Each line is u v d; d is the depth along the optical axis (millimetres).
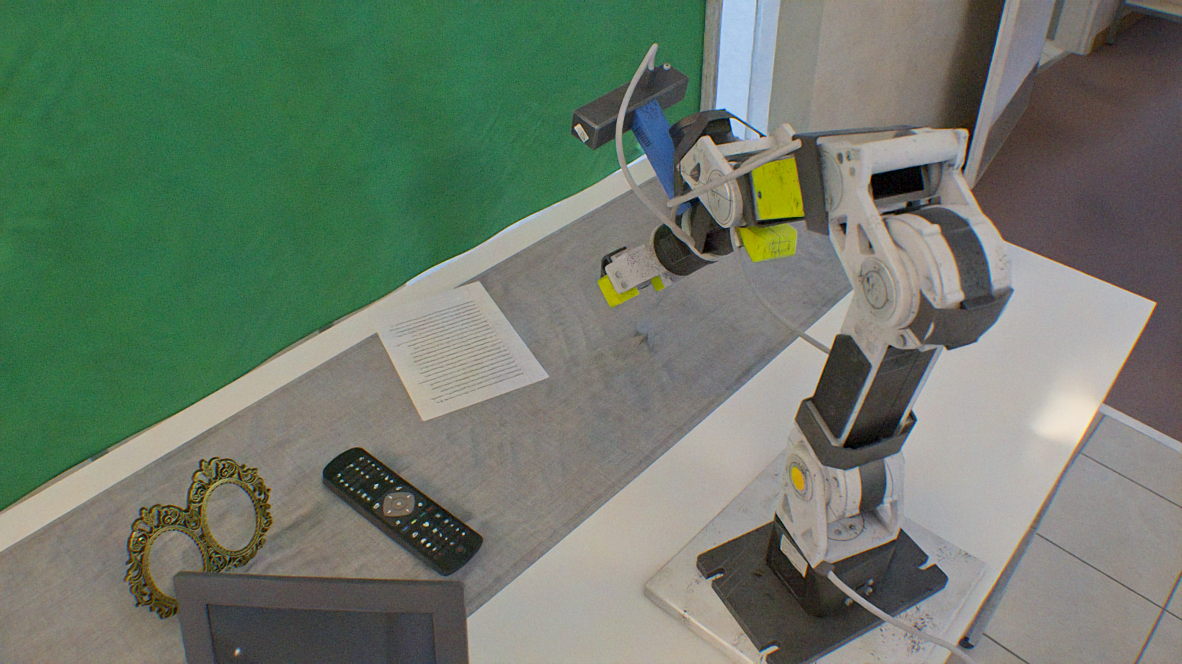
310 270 973
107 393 836
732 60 2018
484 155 1098
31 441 794
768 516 760
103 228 759
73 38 669
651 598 709
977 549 739
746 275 743
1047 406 882
